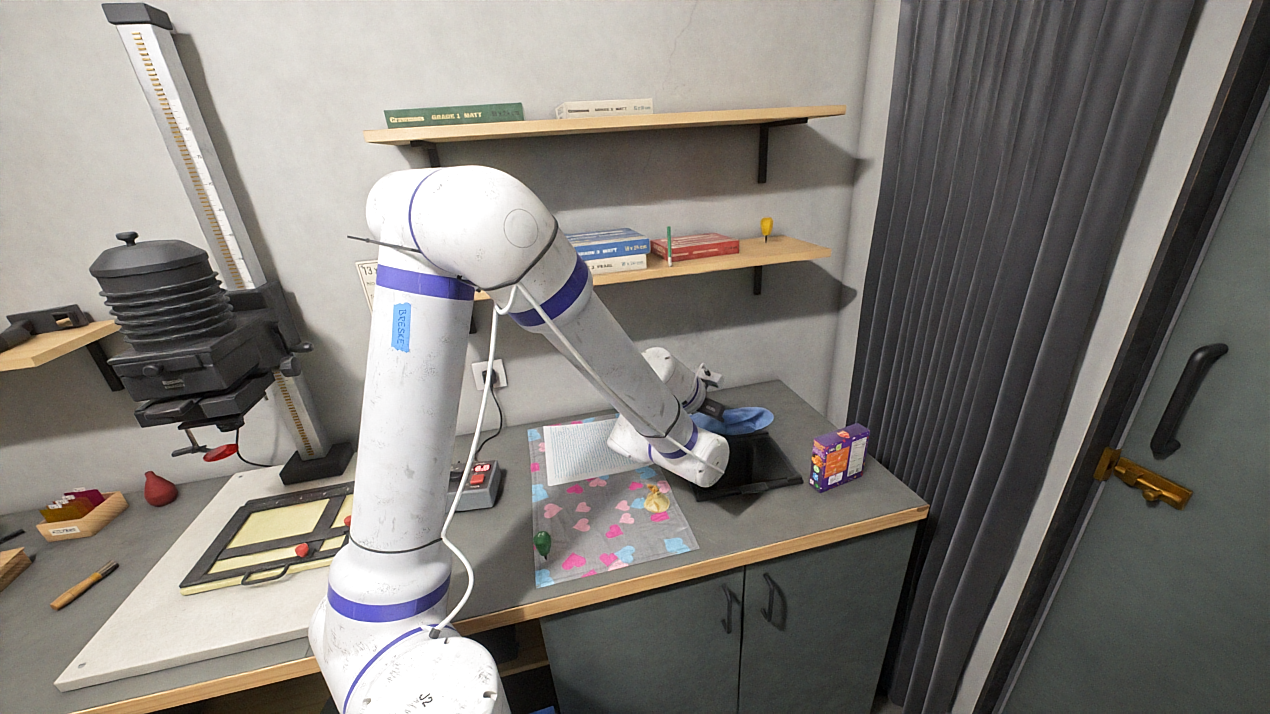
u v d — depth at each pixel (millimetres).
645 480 1145
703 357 1488
